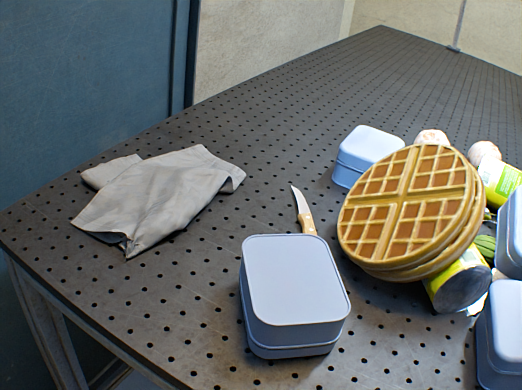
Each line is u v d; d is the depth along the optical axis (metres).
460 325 0.432
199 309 0.422
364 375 0.375
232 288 0.451
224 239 0.513
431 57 1.423
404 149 0.526
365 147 0.625
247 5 0.957
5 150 0.562
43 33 0.541
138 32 0.717
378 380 0.370
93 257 0.463
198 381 0.354
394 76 1.136
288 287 0.385
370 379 0.371
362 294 0.463
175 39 0.801
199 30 0.845
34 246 0.457
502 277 0.468
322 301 0.375
